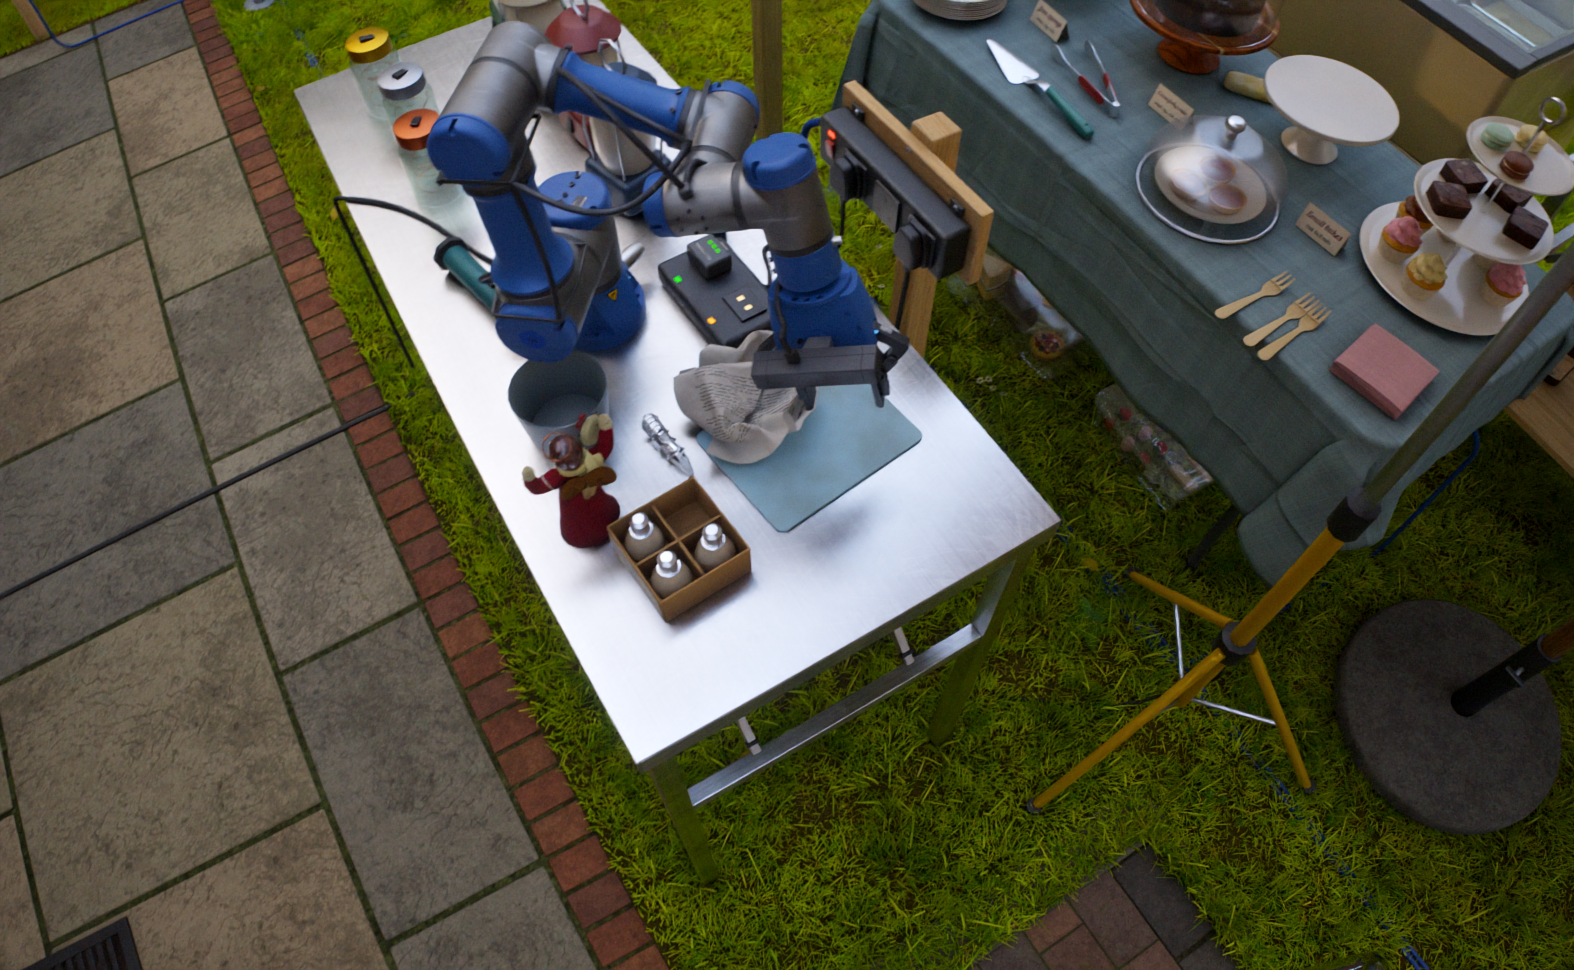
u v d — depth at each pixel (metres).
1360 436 1.337
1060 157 1.631
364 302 2.399
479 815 1.782
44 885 1.675
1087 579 2.020
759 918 1.692
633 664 1.040
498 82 0.873
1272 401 1.452
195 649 1.937
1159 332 1.599
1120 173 1.603
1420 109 1.775
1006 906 1.692
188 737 1.840
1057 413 2.261
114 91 2.928
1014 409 2.264
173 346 2.362
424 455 2.186
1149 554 2.046
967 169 1.855
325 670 1.923
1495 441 2.221
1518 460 2.180
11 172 2.735
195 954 1.628
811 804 1.801
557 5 1.417
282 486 2.145
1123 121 1.676
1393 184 1.615
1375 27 1.774
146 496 2.128
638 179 1.342
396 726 1.867
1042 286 1.821
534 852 1.750
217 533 2.081
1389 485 1.113
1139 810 1.793
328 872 1.717
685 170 0.886
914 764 1.841
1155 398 1.663
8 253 2.545
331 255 2.513
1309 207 1.522
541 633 1.971
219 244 2.545
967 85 1.754
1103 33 1.817
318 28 3.048
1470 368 0.945
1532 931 1.642
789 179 0.852
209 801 1.776
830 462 1.167
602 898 1.709
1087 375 2.317
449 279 1.322
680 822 1.286
